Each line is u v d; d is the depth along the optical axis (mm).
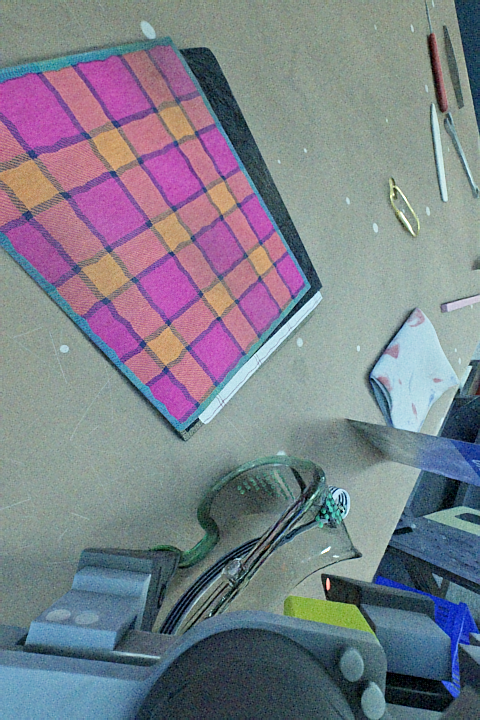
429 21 489
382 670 78
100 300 172
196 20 230
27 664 78
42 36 169
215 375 215
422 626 103
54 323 165
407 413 394
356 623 88
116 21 194
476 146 635
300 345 283
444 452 271
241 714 55
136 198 186
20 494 153
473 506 1342
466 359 548
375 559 343
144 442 192
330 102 330
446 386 446
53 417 163
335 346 315
